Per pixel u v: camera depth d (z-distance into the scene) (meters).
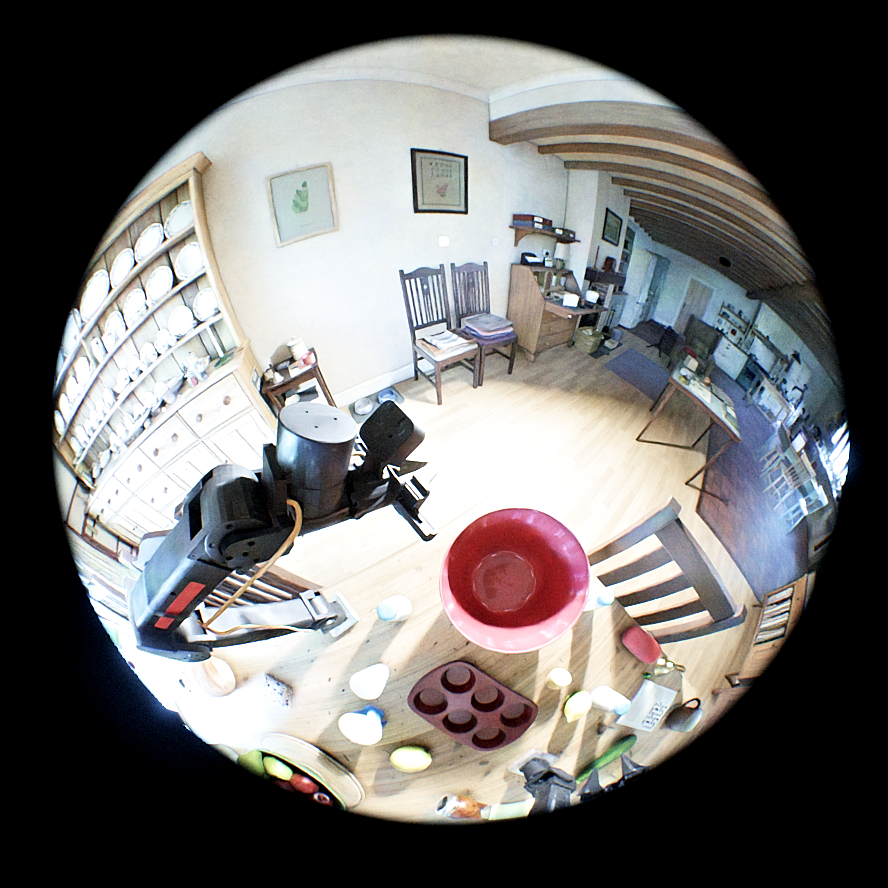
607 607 0.351
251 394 1.013
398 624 0.370
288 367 1.292
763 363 1.827
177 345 0.635
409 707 0.223
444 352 1.666
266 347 1.248
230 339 0.995
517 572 0.445
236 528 0.094
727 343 2.665
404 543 1.185
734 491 1.067
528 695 0.234
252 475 0.139
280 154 0.364
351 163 0.675
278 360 1.371
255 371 1.152
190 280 0.496
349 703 0.210
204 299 0.698
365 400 1.980
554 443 1.653
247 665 0.198
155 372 0.628
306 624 0.234
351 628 0.352
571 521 1.226
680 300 3.712
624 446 1.599
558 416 1.853
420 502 0.236
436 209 1.217
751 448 1.368
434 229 1.359
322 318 1.399
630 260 2.735
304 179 0.607
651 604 0.745
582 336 2.584
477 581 0.437
